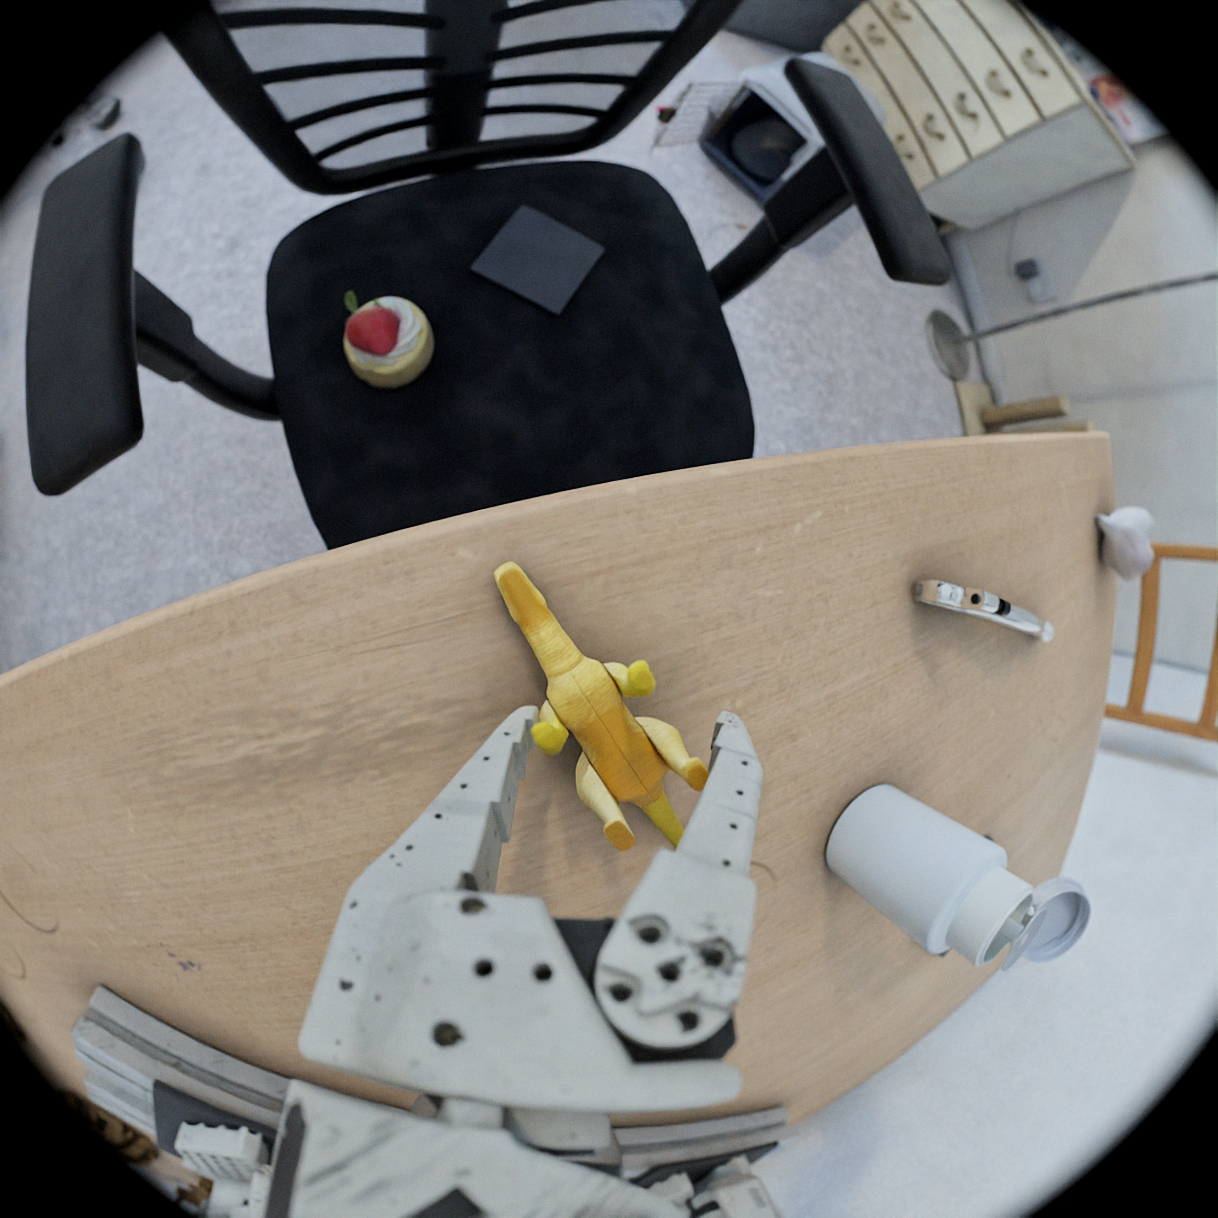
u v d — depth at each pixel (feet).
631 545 0.511
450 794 0.311
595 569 0.503
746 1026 0.725
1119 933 1.066
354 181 1.039
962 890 0.439
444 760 0.483
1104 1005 0.820
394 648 0.453
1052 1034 0.869
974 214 2.882
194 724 0.391
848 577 0.608
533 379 1.317
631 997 0.169
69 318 0.362
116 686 0.353
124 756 0.361
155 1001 0.376
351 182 1.037
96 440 0.439
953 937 0.430
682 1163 0.598
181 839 0.393
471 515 0.468
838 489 0.584
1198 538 2.130
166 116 1.334
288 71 0.486
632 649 0.528
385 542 0.441
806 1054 0.842
